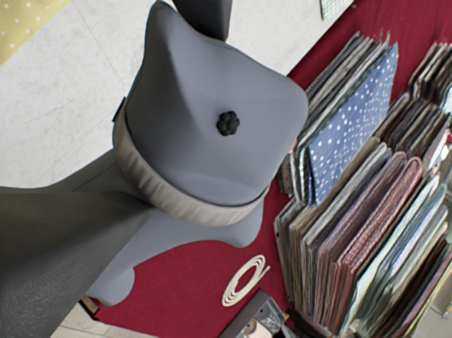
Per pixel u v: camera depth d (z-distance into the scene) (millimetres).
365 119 562
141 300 471
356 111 503
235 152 107
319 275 715
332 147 492
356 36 538
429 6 736
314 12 435
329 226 651
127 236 90
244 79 103
